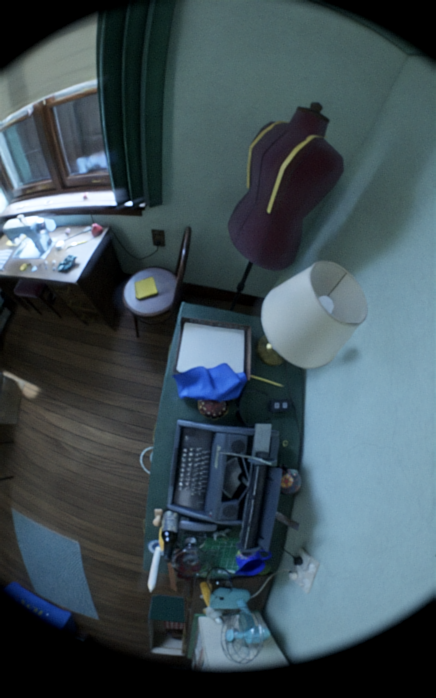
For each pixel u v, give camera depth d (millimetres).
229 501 498
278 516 390
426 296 316
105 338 1493
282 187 469
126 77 267
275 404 758
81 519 833
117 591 520
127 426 1263
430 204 264
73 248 915
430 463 204
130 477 1106
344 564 237
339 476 466
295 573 344
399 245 402
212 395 682
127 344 1511
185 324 825
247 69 308
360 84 237
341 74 231
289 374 839
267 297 612
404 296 390
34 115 326
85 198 915
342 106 363
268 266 741
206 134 602
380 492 295
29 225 664
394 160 345
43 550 509
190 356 775
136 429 1269
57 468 973
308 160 368
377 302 497
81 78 247
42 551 496
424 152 218
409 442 283
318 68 241
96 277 1067
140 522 956
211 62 285
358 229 594
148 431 1281
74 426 1160
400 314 402
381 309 478
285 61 249
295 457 693
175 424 682
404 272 390
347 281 505
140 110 434
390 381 402
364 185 528
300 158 373
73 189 914
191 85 383
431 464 201
